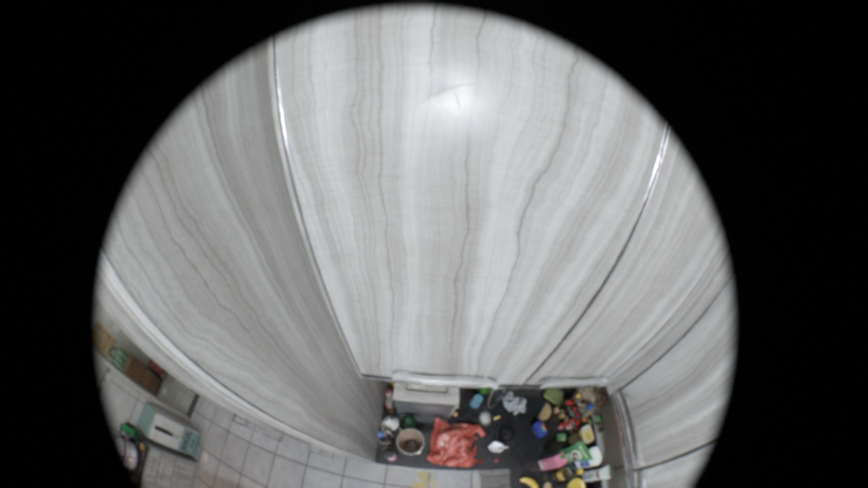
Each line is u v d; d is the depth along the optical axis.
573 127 0.137
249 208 0.187
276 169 0.209
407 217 0.286
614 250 0.255
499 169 0.213
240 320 0.207
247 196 0.177
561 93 0.106
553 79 0.094
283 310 0.300
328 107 0.157
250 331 0.227
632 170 0.142
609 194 0.188
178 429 1.179
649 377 0.439
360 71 0.120
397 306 0.435
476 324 0.454
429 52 0.099
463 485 1.510
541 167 0.196
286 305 0.307
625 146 0.121
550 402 1.238
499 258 0.321
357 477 1.552
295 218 0.291
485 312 0.422
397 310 0.444
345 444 0.597
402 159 0.219
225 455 1.450
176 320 0.113
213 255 0.151
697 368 0.227
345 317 0.480
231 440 1.586
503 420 1.186
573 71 0.072
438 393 1.032
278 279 0.278
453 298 0.402
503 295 0.381
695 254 0.169
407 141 0.199
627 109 0.075
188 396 1.811
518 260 0.318
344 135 0.191
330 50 0.087
